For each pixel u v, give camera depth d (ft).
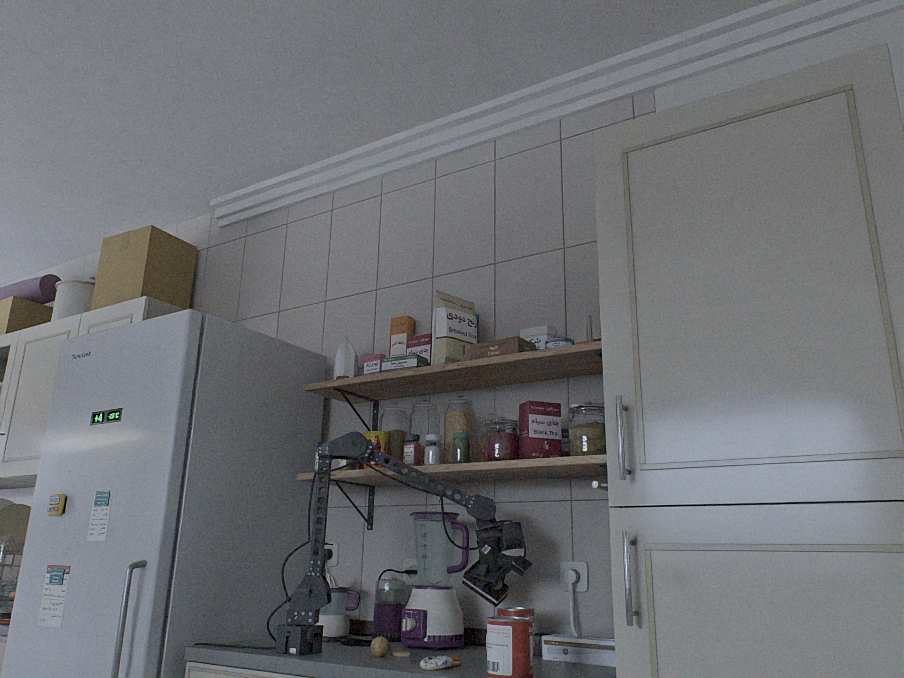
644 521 4.585
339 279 9.367
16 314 11.869
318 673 5.577
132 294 10.123
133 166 10.015
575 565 6.689
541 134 8.228
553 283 7.637
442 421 7.939
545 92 8.102
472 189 8.563
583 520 6.798
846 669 3.824
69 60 7.897
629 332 4.969
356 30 7.359
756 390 4.428
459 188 8.675
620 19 7.135
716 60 7.219
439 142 8.844
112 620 6.647
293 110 8.690
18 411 10.712
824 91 4.679
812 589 4.001
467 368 6.998
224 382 7.481
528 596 6.894
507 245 8.082
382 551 7.919
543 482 7.114
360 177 9.556
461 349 7.376
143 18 7.257
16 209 11.337
